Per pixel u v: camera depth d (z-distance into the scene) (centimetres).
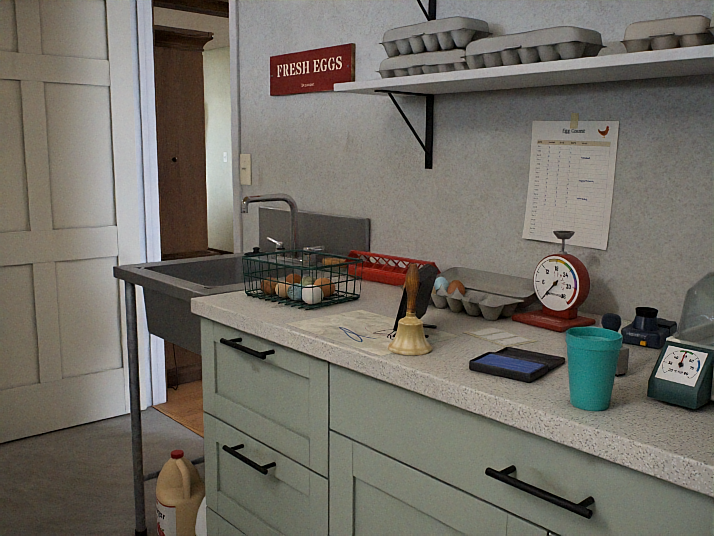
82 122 305.4
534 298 155.0
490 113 172.1
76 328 315.2
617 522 92.3
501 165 171.3
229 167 803.1
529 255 167.8
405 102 193.0
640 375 112.7
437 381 110.7
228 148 800.6
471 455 110.2
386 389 123.5
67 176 304.3
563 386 107.0
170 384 375.1
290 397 147.4
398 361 119.1
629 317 150.4
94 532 231.7
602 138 150.8
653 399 101.7
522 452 102.7
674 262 142.0
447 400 109.5
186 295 180.9
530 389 105.5
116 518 240.6
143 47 320.5
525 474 102.7
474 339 133.6
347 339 132.7
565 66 129.3
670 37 124.4
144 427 319.9
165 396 351.6
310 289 159.8
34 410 306.8
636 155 145.7
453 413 112.2
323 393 137.3
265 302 164.8
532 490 96.8
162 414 335.9
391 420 123.3
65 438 307.0
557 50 135.3
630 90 145.2
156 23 645.4
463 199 181.2
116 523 237.4
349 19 206.5
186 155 367.1
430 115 185.9
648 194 144.6
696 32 121.6
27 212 295.8
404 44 175.0
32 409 306.2
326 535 141.4
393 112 196.8
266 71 240.0
